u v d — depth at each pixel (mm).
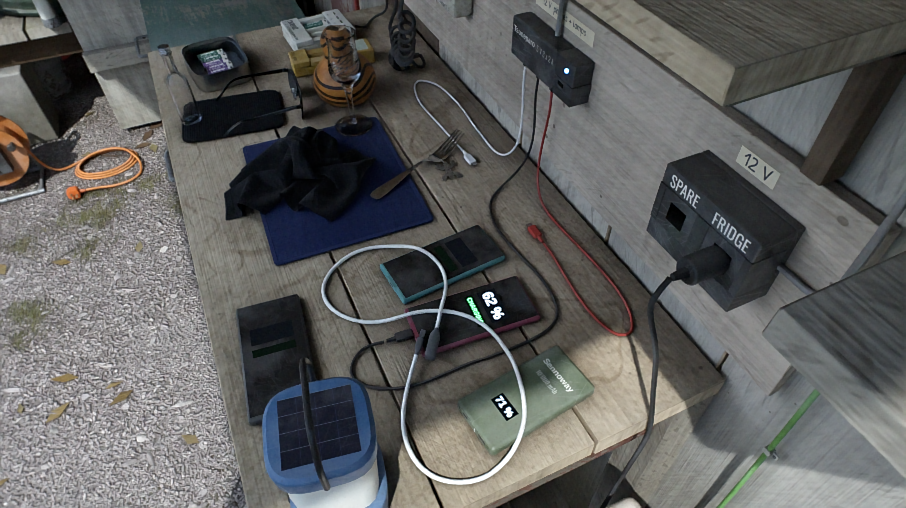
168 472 1542
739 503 780
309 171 913
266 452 489
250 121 1068
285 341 735
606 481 970
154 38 1821
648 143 682
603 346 743
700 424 805
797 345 252
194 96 1134
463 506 610
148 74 2433
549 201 929
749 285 552
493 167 986
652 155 683
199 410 1663
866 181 482
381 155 1001
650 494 957
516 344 746
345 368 722
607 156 766
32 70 2482
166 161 1126
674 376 713
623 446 873
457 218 902
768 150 532
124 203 2255
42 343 1819
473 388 703
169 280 1991
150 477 1534
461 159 1001
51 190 2307
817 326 248
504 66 950
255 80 1176
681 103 614
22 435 1613
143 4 1983
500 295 785
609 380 709
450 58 1206
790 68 309
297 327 749
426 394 698
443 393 698
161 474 1539
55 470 1547
